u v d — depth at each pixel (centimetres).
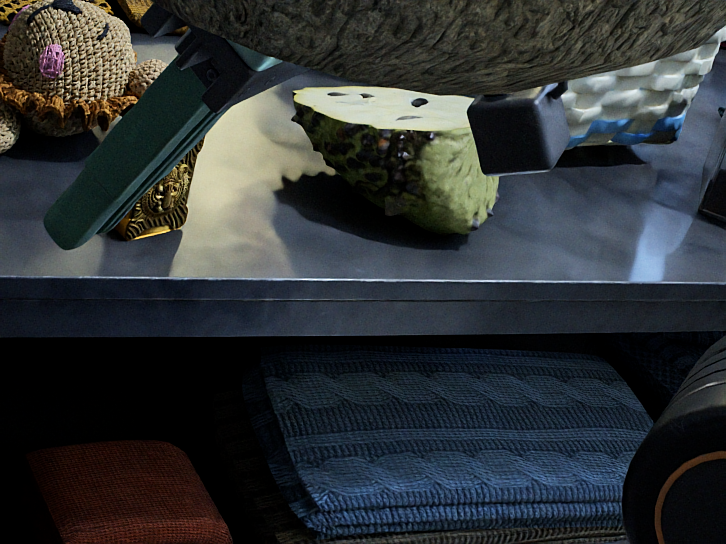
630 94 84.5
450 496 87.7
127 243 67.0
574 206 82.6
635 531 42.9
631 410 100.9
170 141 48.6
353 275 69.8
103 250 66.0
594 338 112.9
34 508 84.8
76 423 96.7
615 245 79.8
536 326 75.9
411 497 86.8
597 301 76.6
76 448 86.1
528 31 18.8
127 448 87.4
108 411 98.8
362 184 74.0
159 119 48.3
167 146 48.8
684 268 79.7
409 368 98.1
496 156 44.5
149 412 99.9
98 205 51.2
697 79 87.7
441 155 71.5
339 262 70.5
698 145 95.8
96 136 75.0
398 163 71.7
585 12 18.5
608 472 93.4
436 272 72.1
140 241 67.5
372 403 93.6
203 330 67.9
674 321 79.8
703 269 80.2
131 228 66.8
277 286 68.0
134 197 52.6
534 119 43.4
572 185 85.0
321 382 94.2
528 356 103.4
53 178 70.3
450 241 75.2
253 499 89.0
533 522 91.5
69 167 71.6
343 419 91.5
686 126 98.2
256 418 92.2
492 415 95.8
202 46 43.8
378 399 94.1
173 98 47.7
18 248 64.3
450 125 72.4
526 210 80.6
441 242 74.9
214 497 94.1
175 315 66.9
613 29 19.1
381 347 99.5
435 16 18.5
